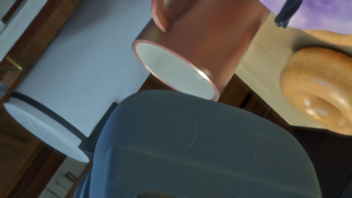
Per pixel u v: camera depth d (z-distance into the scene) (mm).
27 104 2216
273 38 624
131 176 99
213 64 526
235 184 107
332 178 2328
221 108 124
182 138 113
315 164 2438
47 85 2231
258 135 121
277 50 641
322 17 314
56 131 2195
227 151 115
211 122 119
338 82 553
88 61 2255
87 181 119
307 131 2591
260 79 724
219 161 112
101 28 2291
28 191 4234
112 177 98
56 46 2307
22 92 2254
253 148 118
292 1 306
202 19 527
